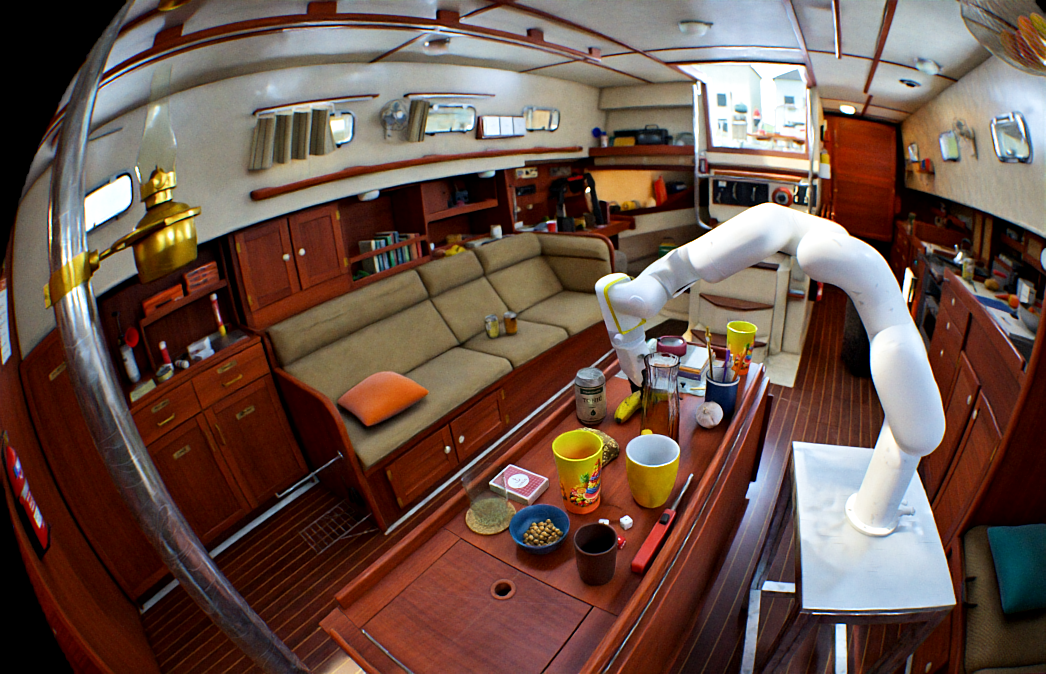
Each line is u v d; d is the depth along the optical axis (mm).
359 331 1914
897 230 3488
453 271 2353
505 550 670
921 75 1320
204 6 393
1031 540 605
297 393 1541
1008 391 826
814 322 3405
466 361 2066
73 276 184
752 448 1120
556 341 2345
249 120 1206
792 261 2622
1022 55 209
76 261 184
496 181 3080
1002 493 810
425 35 1360
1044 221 718
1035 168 673
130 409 1004
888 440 625
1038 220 767
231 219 1355
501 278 2645
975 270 1679
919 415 500
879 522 666
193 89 875
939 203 3082
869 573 598
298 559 1457
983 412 980
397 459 1636
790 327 2818
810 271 586
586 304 2699
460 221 3298
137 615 866
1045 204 676
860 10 859
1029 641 434
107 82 293
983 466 892
